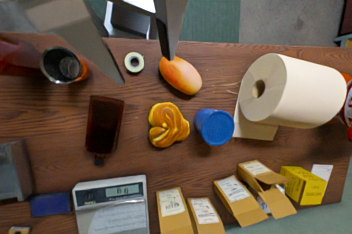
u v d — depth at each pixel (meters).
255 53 0.573
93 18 0.794
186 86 0.491
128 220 0.533
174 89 0.536
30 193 0.467
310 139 0.714
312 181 0.605
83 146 0.509
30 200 0.496
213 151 0.617
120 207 0.517
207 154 0.614
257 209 0.506
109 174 0.546
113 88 0.494
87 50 0.095
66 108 0.476
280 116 0.445
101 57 0.103
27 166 0.477
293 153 0.709
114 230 0.529
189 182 0.622
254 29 1.484
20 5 0.067
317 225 0.714
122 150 0.539
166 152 0.575
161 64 0.474
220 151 0.624
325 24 1.636
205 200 0.627
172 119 0.504
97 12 1.188
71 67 0.453
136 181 0.522
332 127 0.727
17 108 0.450
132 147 0.544
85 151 0.513
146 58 0.497
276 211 0.502
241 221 0.476
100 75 0.478
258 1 1.439
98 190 0.497
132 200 0.530
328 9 1.608
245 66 0.574
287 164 0.715
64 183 0.520
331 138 0.740
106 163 0.536
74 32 0.085
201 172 0.625
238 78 0.578
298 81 0.405
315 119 0.468
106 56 0.105
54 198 0.509
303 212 0.784
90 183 0.511
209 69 0.548
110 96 0.496
